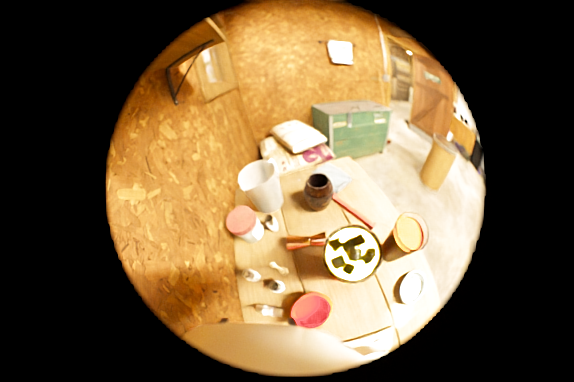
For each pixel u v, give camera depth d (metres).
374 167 1.664
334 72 1.351
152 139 0.144
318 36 0.941
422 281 0.187
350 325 0.187
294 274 0.312
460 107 1.040
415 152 1.770
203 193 0.318
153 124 0.142
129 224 0.072
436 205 1.054
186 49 0.105
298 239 0.338
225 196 0.459
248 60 1.044
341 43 0.970
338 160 0.598
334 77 1.404
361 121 1.387
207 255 0.246
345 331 0.177
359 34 0.874
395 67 3.425
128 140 0.078
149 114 0.123
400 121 2.720
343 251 0.194
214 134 0.470
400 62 3.186
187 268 0.167
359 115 1.327
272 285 0.253
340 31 0.868
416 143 1.956
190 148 0.289
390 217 0.369
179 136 0.240
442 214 0.948
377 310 0.196
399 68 3.464
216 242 0.306
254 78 1.229
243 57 0.997
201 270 0.202
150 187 0.137
